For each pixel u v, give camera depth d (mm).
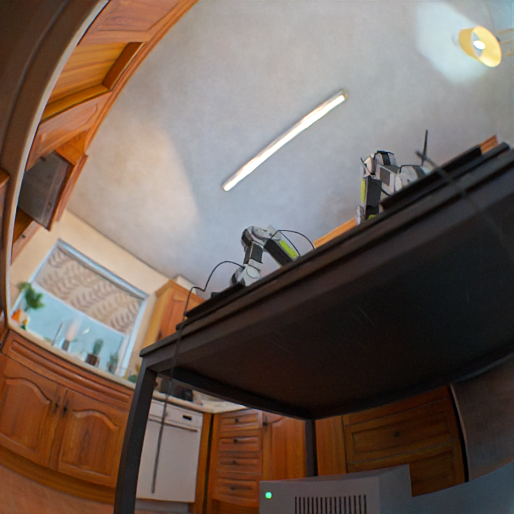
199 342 531
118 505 381
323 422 1305
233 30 1234
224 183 2117
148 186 2147
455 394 851
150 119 1696
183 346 567
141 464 1301
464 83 1270
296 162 1980
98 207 2294
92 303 2242
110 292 2459
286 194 2209
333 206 2280
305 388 854
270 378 773
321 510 346
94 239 2455
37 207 1354
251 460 1453
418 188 349
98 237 2507
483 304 477
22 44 179
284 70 1447
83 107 1028
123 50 1023
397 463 897
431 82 1351
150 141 1833
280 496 414
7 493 321
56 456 923
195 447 1669
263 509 412
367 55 1302
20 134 341
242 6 1098
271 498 422
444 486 669
